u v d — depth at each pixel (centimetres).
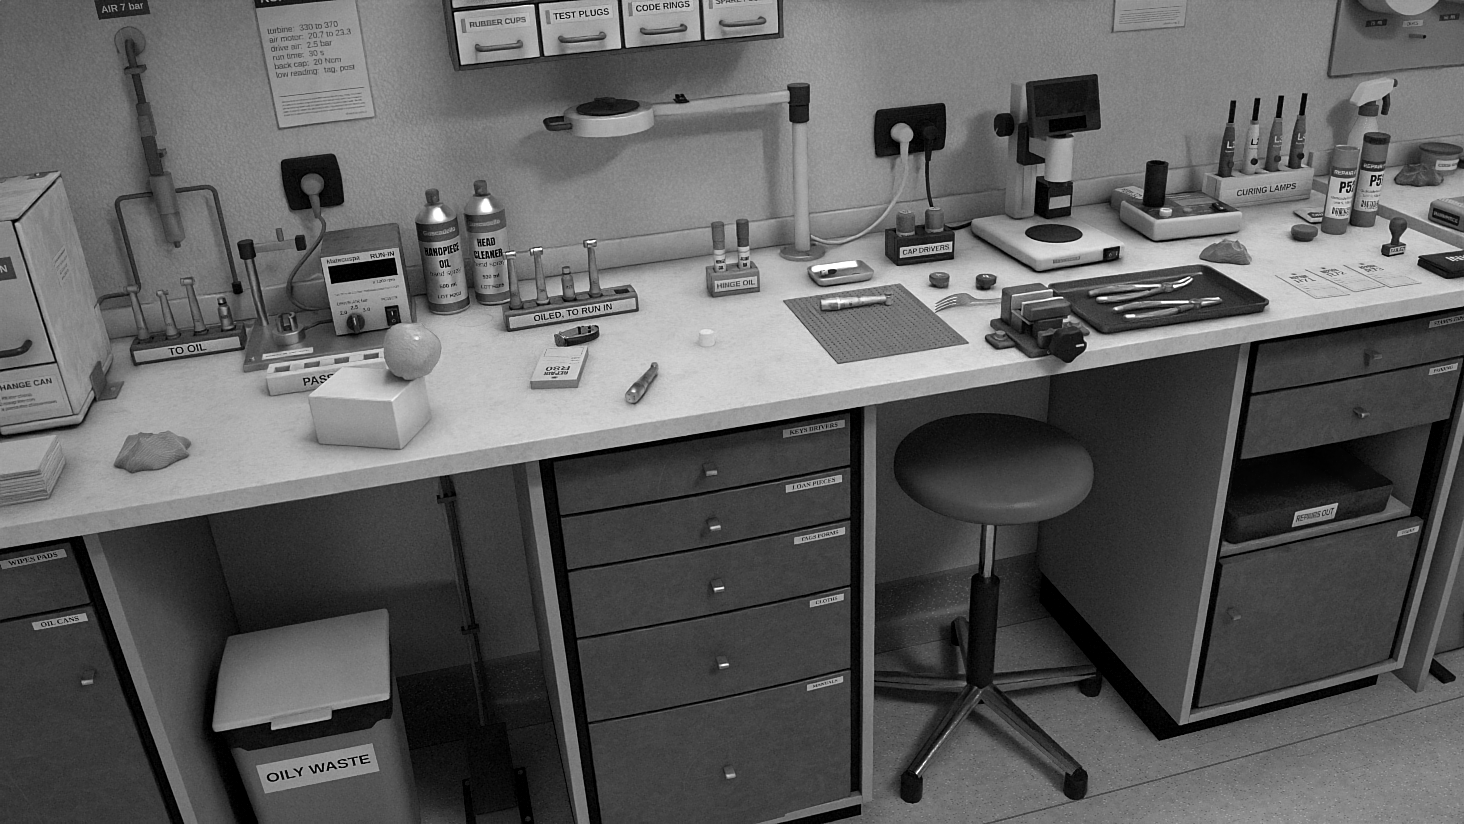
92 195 184.0
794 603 181.4
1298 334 185.5
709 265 207.7
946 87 211.8
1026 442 207.0
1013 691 238.9
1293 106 231.1
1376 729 222.1
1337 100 233.1
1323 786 210.2
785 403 159.1
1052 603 259.1
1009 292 172.3
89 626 154.6
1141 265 196.8
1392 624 219.6
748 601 178.9
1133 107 222.6
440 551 226.3
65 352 160.0
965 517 193.6
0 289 152.2
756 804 197.3
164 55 178.2
